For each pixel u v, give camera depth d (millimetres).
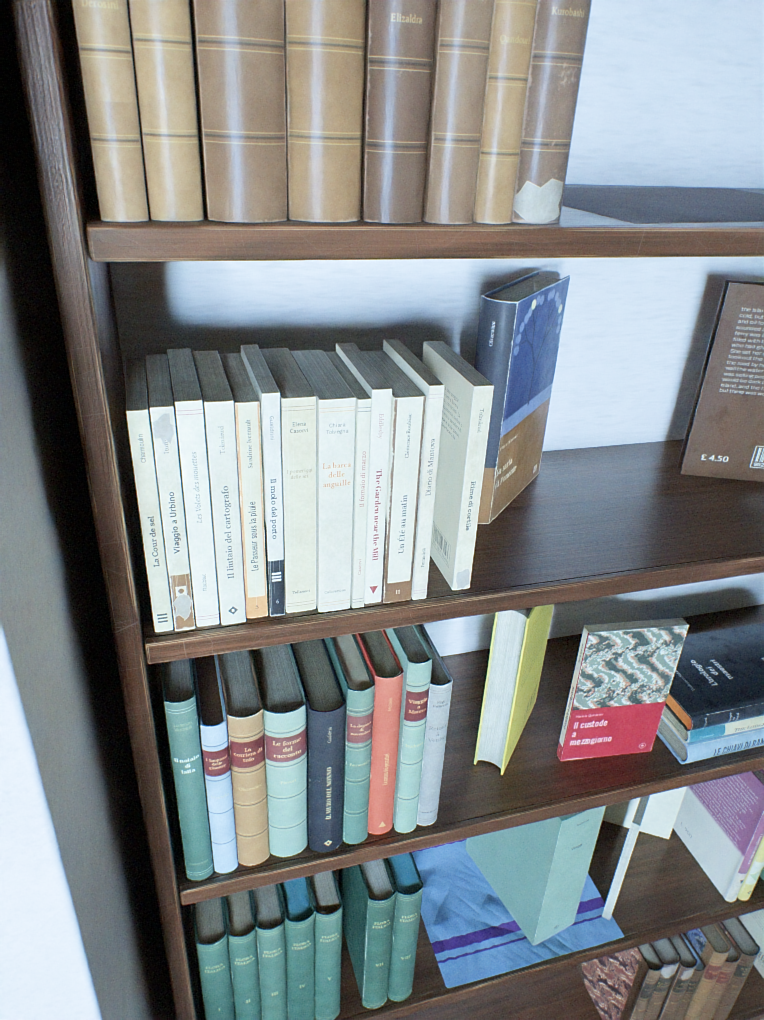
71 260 430
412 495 592
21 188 536
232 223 458
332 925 834
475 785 852
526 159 499
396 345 632
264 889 848
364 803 754
